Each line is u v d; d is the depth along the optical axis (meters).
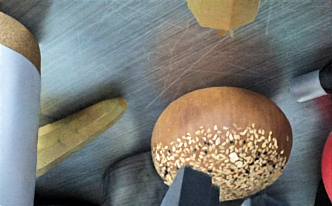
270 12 0.272
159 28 0.284
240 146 0.313
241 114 0.315
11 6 0.266
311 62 0.317
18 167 0.239
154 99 0.357
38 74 0.277
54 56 0.308
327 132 0.410
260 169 0.325
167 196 0.095
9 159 0.235
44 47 0.299
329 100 0.361
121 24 0.280
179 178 0.090
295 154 0.451
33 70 0.270
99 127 0.353
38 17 0.274
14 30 0.264
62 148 0.370
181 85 0.340
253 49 0.303
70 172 0.485
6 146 0.236
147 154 0.435
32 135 0.257
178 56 0.309
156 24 0.281
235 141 0.311
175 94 0.351
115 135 0.411
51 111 0.372
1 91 0.244
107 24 0.280
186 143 0.317
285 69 0.324
